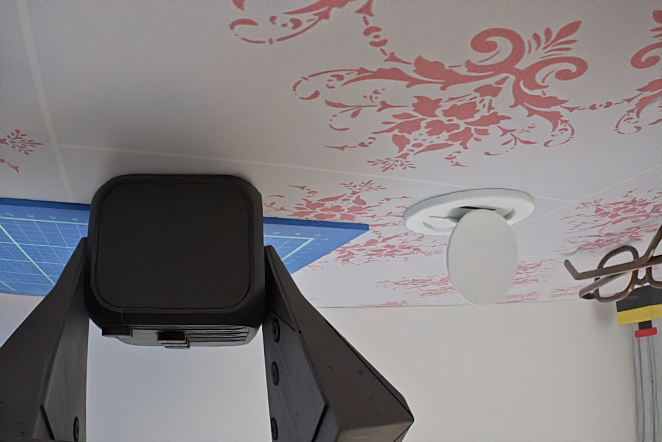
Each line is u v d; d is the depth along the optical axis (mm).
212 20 86
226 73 104
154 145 136
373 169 162
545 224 241
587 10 82
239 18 86
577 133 136
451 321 613
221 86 109
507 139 141
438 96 116
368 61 102
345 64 103
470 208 207
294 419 135
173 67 100
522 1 81
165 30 87
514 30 90
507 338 640
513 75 106
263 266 151
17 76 94
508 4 82
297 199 188
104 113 116
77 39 86
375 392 119
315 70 104
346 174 165
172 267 143
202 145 138
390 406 116
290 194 182
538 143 144
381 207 202
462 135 138
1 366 97
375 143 142
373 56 100
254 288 145
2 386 92
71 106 110
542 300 673
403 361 572
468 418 582
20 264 278
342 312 562
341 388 118
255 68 102
